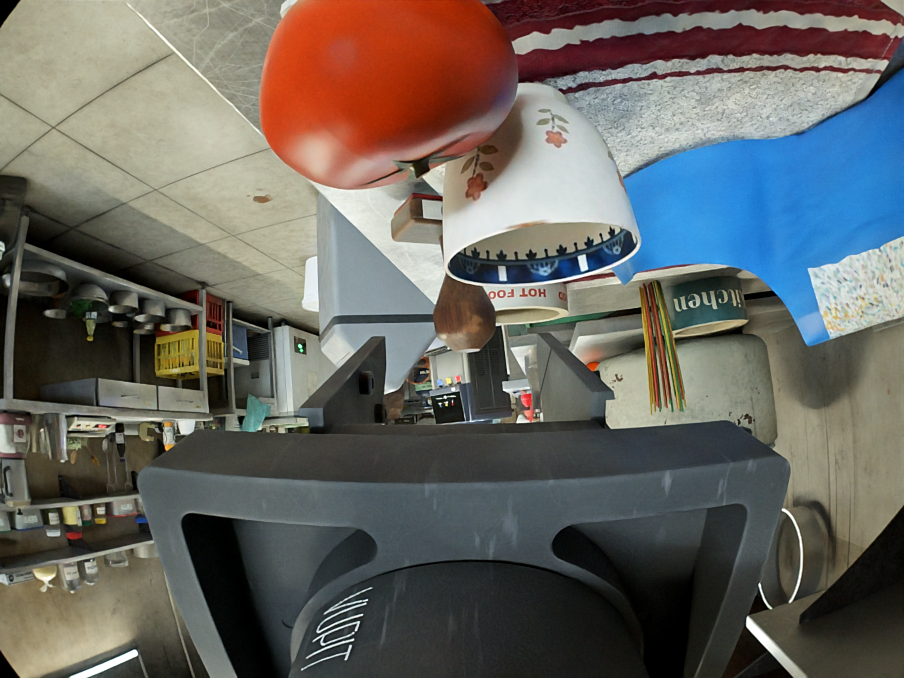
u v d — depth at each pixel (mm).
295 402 3833
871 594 425
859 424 619
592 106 178
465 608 53
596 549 76
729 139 202
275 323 4095
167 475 62
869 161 148
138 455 2724
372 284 1661
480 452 72
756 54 136
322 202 1829
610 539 79
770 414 708
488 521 63
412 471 66
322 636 55
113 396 1898
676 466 64
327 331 1693
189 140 1384
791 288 202
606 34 135
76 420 1639
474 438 78
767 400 707
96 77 930
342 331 1589
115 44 846
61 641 1567
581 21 128
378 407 142
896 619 335
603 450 71
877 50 115
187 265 2476
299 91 87
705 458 65
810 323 199
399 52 83
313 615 66
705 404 686
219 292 3042
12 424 1312
